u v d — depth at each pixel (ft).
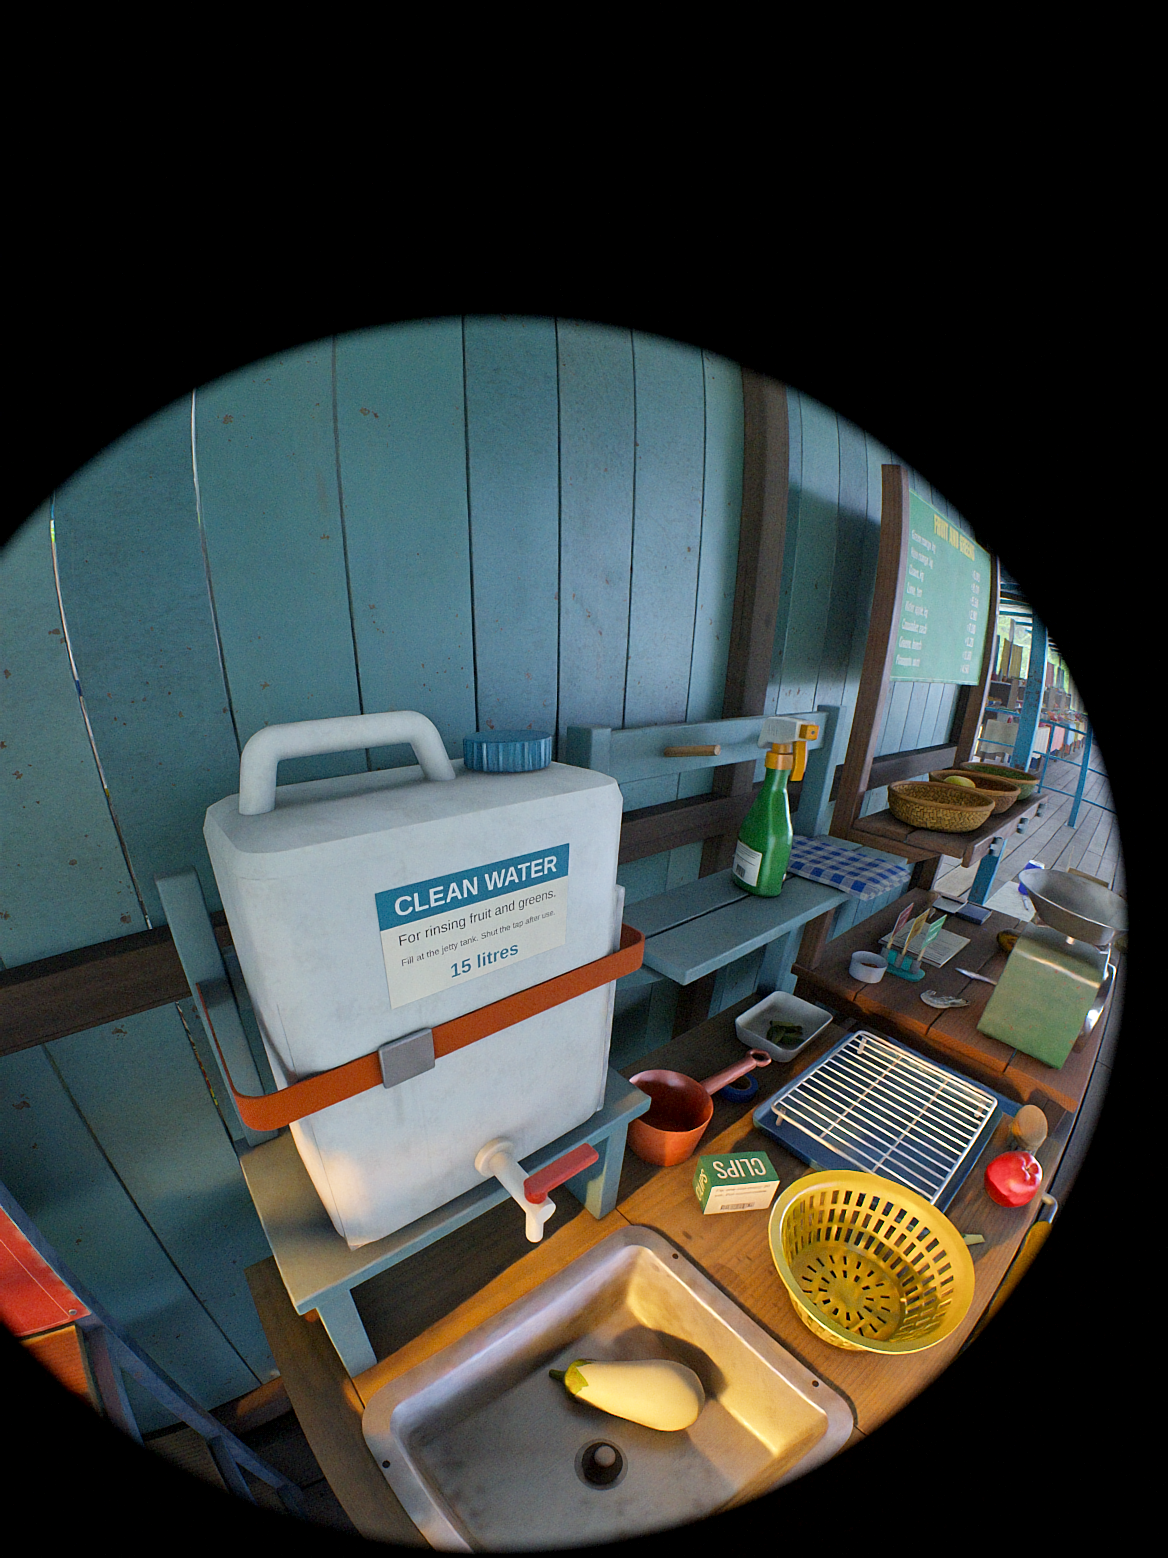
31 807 1.463
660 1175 2.419
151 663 1.505
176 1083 2.062
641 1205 2.286
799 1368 1.629
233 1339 2.789
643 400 1.995
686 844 3.079
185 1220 2.320
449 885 1.131
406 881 1.071
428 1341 1.809
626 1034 3.789
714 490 2.394
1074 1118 5.245
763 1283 1.936
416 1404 1.648
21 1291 1.324
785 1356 1.673
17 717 1.355
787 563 2.884
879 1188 1.952
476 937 1.229
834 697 3.695
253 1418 2.950
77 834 1.565
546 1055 1.557
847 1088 2.639
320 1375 1.695
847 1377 1.580
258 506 1.483
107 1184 2.039
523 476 1.885
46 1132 1.824
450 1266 2.068
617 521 2.182
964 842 2.867
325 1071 1.145
